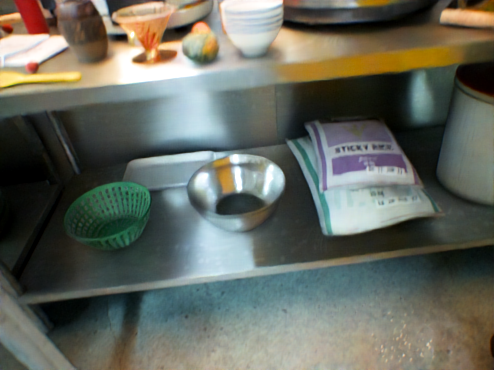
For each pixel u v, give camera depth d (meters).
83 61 0.735
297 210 1.207
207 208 1.197
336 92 1.453
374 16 0.721
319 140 1.161
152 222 1.217
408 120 1.569
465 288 1.139
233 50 0.713
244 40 0.637
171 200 1.303
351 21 0.730
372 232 1.099
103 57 0.744
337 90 1.448
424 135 1.513
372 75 1.421
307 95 1.449
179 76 0.630
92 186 1.413
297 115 1.502
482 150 1.048
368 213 1.050
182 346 1.064
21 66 0.746
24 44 0.834
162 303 1.190
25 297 1.008
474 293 1.123
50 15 1.006
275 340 1.056
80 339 1.108
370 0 0.704
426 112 1.552
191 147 1.550
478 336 1.013
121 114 1.423
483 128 1.012
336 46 0.683
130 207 1.254
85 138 1.474
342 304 1.132
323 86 1.431
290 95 1.442
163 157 1.479
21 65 0.752
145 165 1.482
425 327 1.048
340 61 0.641
